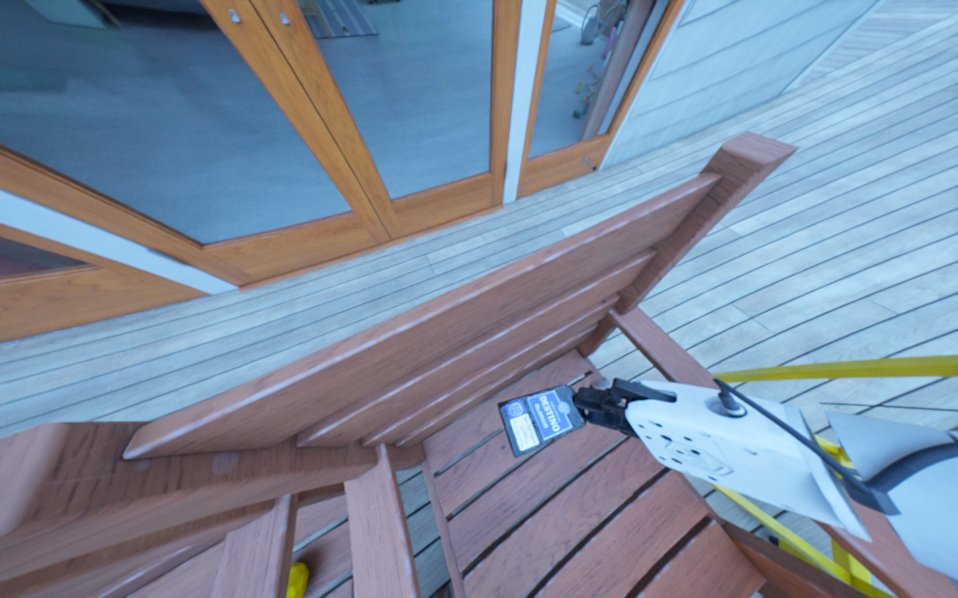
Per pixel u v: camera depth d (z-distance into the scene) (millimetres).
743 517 785
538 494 449
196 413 128
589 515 437
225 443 146
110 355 1056
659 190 1557
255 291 1200
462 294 160
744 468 192
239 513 253
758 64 1604
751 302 1143
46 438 112
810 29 1591
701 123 1793
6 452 110
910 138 1641
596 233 187
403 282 1221
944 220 1339
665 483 460
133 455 121
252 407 133
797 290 1171
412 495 796
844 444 164
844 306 1131
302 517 444
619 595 399
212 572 424
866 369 550
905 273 1205
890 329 1080
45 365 1046
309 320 1117
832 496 164
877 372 545
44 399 988
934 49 2056
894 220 1353
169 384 993
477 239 1370
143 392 983
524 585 400
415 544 744
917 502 149
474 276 1236
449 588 705
